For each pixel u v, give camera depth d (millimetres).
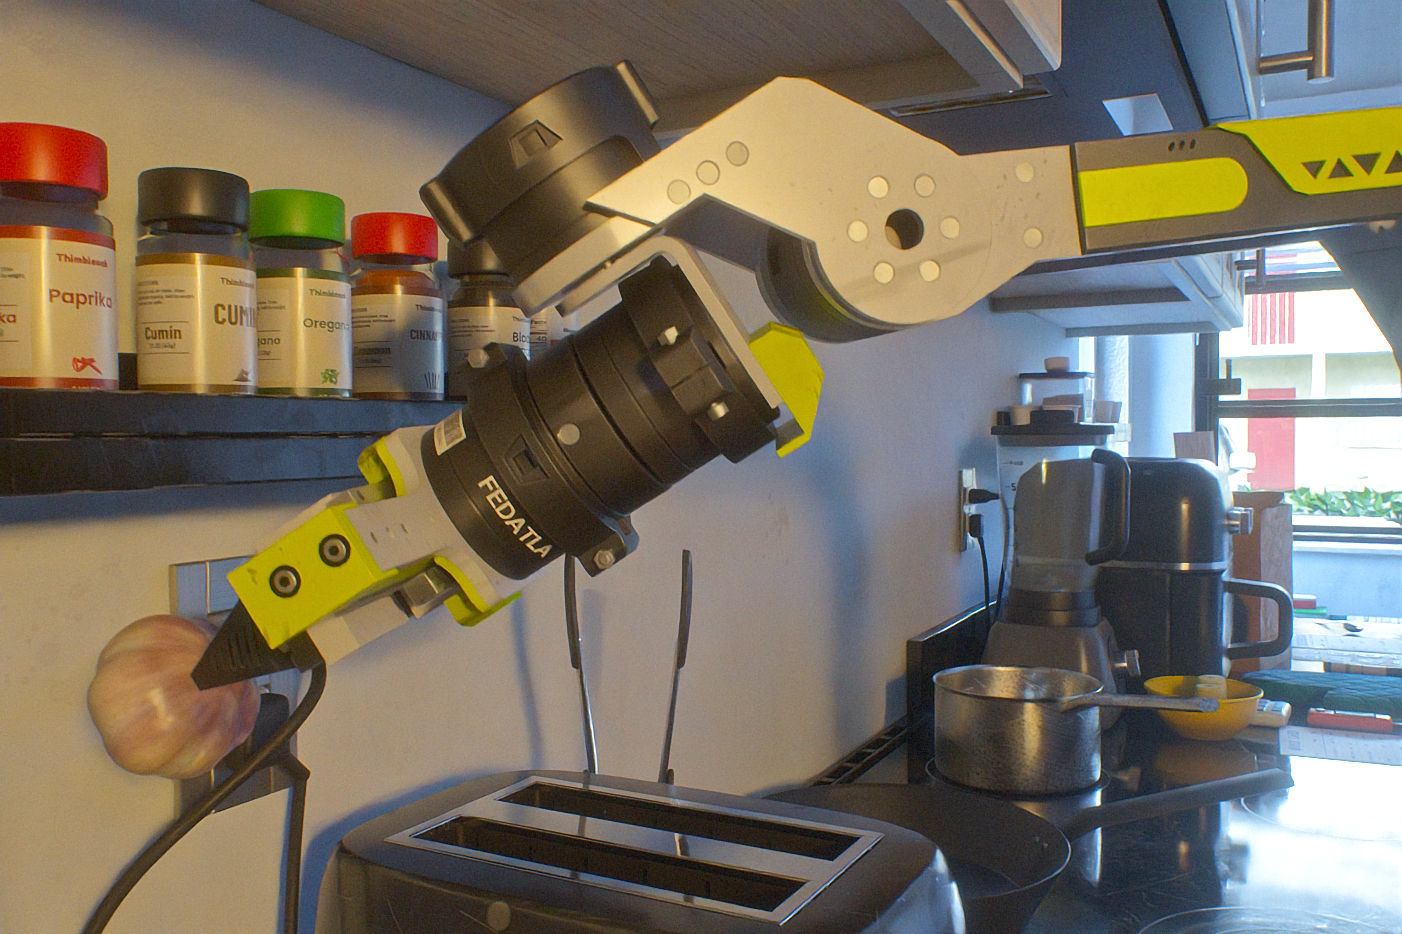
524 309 350
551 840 503
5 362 399
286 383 504
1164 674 1513
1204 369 3313
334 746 616
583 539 354
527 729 767
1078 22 752
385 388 566
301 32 592
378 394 566
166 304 460
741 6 572
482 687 725
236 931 561
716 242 397
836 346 1256
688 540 962
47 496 475
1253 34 1009
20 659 466
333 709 615
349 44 621
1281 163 363
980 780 1164
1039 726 1143
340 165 616
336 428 498
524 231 334
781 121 332
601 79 335
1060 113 968
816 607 1212
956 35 556
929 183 341
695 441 347
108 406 404
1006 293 1780
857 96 672
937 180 342
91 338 412
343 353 520
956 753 1184
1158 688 1445
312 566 286
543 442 342
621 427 340
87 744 492
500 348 360
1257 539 1732
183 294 461
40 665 473
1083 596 1436
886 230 355
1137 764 1252
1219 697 1364
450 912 444
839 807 1009
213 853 549
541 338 672
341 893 476
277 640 289
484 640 727
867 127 337
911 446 1492
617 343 342
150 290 462
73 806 486
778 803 542
